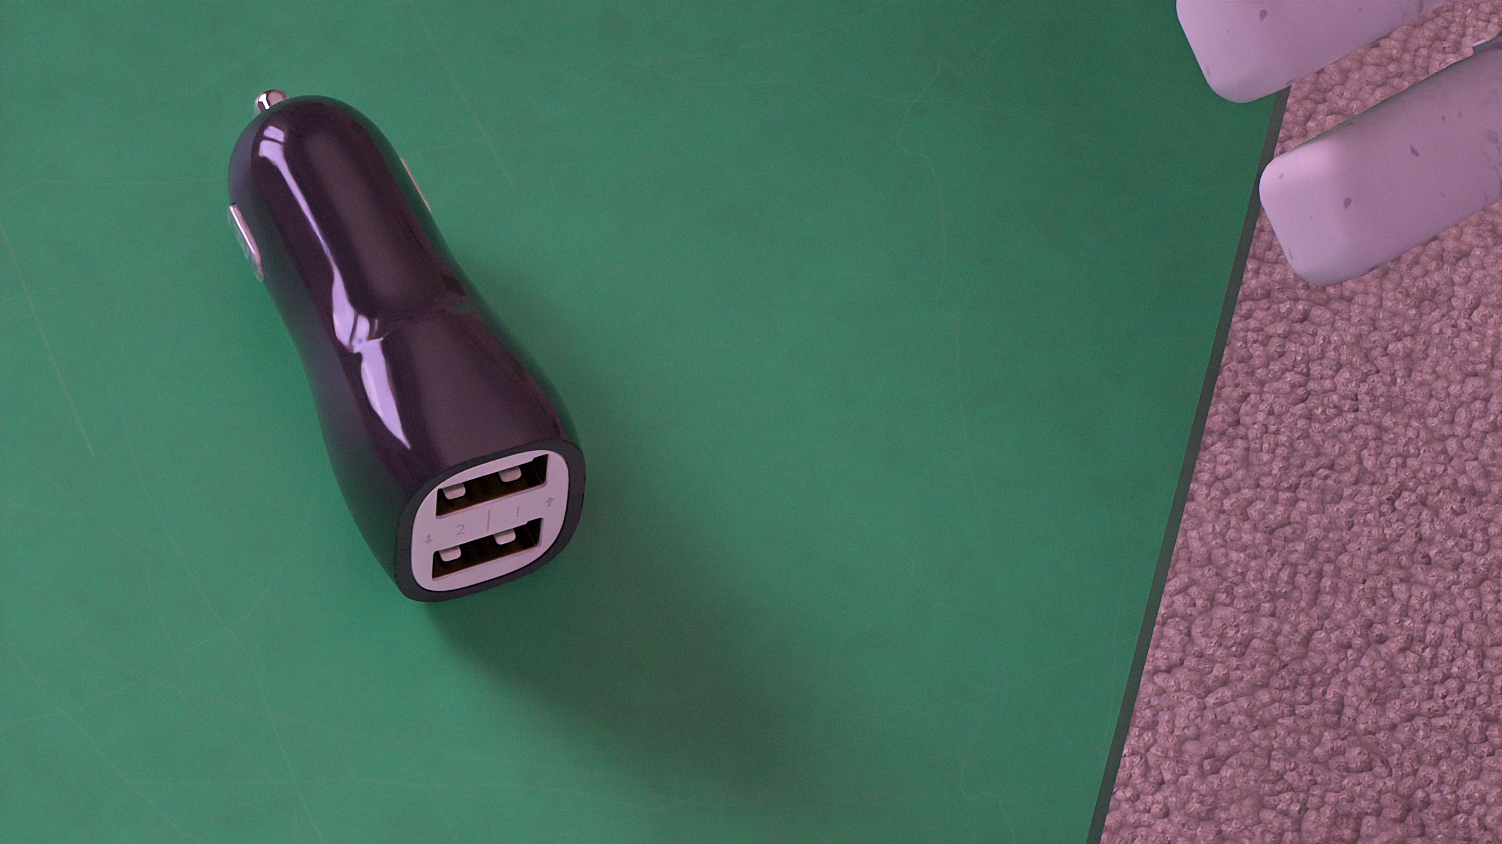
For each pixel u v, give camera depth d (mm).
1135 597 442
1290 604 1295
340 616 441
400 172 452
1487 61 395
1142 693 1277
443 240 448
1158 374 459
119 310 464
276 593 442
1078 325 462
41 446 453
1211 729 1269
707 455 452
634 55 485
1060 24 487
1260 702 1275
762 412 456
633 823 426
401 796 428
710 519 448
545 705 434
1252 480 1322
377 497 428
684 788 429
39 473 451
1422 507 1316
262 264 452
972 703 434
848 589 443
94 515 448
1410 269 1370
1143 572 444
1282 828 1249
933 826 426
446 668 437
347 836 425
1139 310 464
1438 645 1286
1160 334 462
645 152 476
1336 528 1311
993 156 476
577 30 487
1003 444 453
